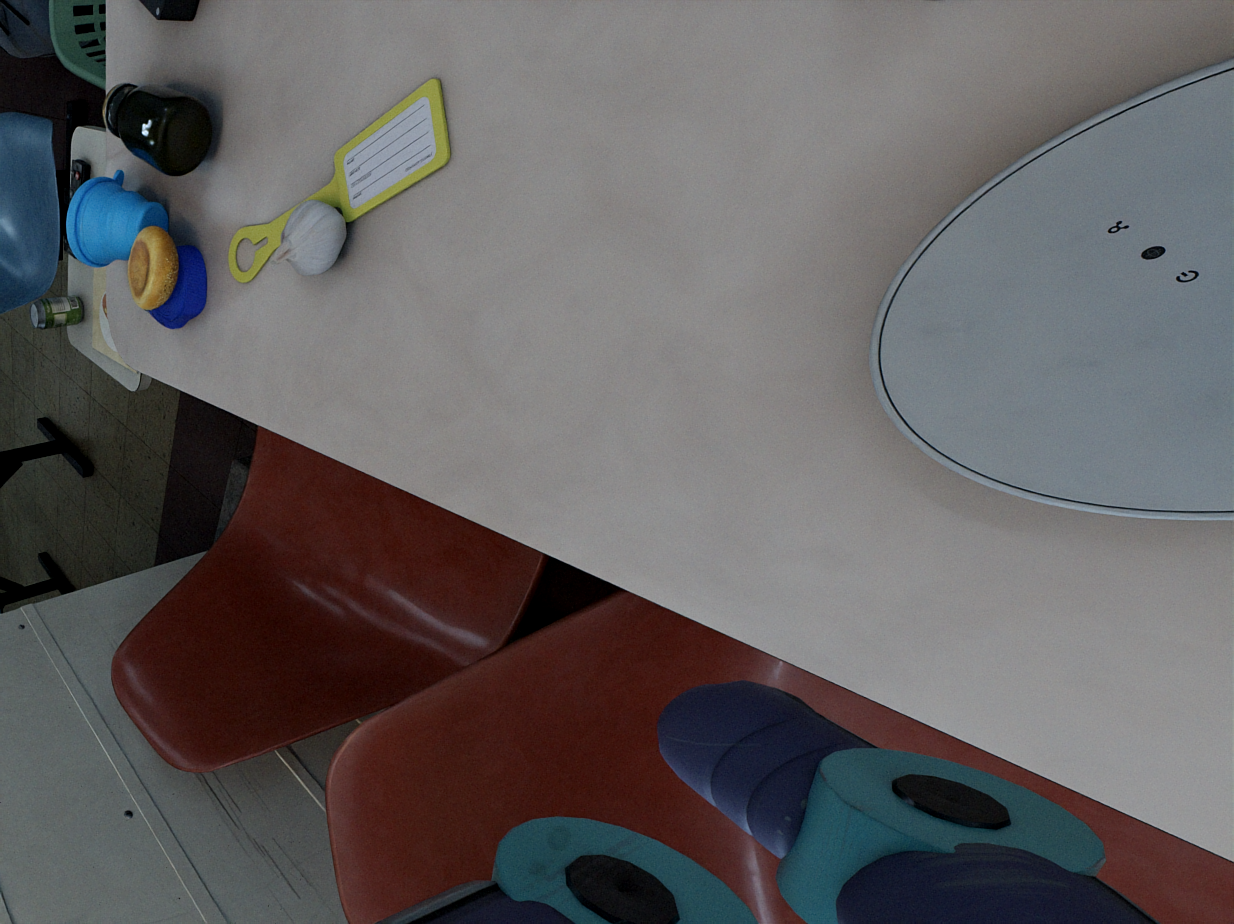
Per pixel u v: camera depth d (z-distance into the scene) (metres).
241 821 0.856
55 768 0.914
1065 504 0.207
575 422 0.356
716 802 0.073
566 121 0.324
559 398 0.360
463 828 0.544
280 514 1.023
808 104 0.252
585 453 0.355
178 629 0.974
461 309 0.398
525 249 0.356
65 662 1.071
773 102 0.260
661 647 0.528
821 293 0.261
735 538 0.306
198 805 0.873
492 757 0.534
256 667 0.896
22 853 0.817
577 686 0.528
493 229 0.369
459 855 0.546
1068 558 0.225
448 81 0.370
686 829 0.570
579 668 0.517
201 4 0.530
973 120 0.220
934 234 0.217
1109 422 0.196
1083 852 0.051
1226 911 0.370
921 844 0.054
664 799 0.570
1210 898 0.374
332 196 0.459
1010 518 0.234
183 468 2.066
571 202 0.331
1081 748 0.232
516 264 0.362
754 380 0.286
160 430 2.136
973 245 0.210
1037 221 0.198
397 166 0.409
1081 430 0.201
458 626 0.767
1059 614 0.229
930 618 0.257
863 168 0.243
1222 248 0.174
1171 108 0.176
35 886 0.785
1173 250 0.180
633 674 0.537
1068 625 0.228
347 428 0.504
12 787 0.890
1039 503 0.227
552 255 0.345
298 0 0.446
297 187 0.488
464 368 0.406
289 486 0.997
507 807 0.549
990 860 0.051
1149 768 0.221
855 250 0.250
